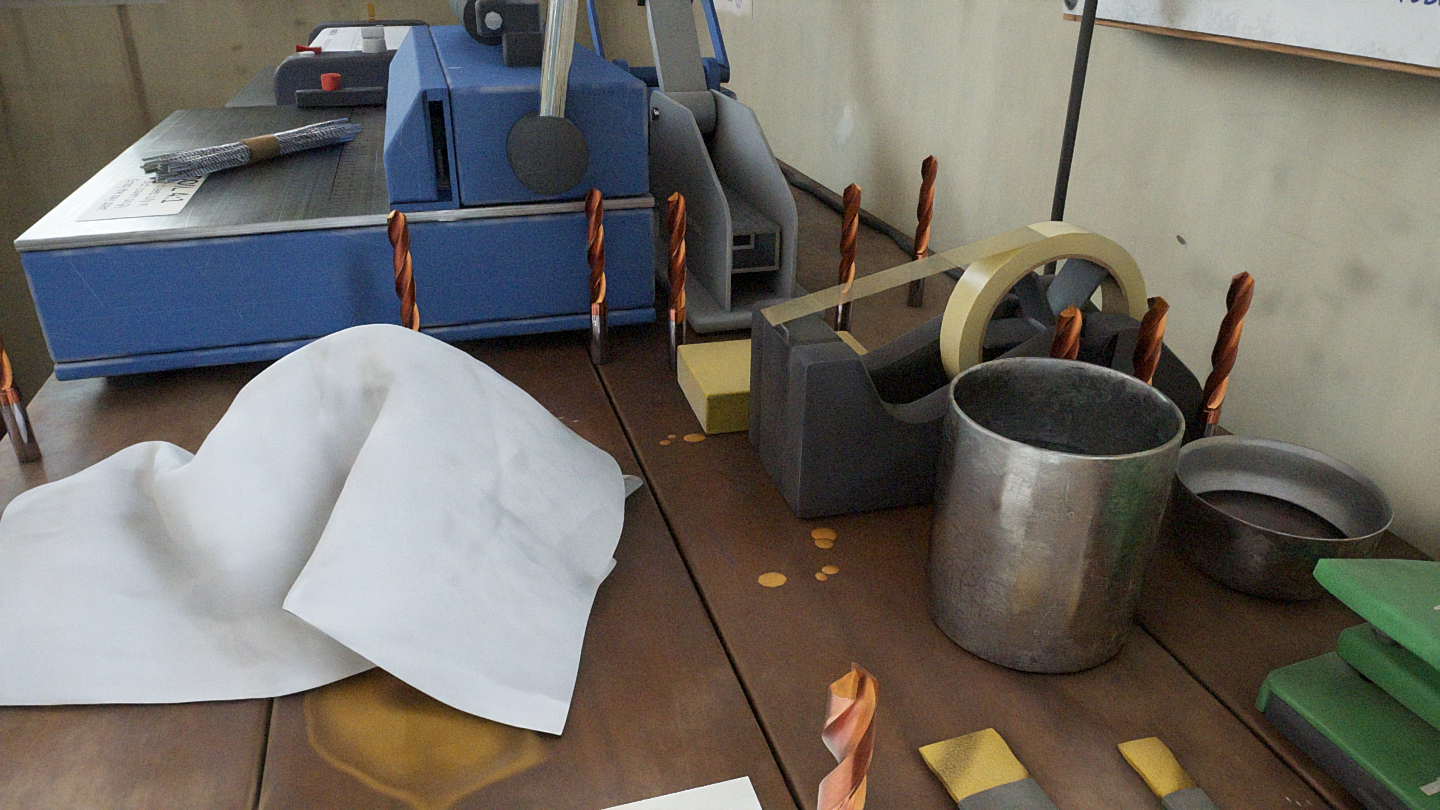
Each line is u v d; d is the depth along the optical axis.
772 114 1.074
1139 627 0.344
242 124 0.727
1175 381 0.423
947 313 0.426
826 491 0.397
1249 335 0.471
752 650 0.329
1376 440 0.409
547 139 0.480
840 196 0.908
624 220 0.536
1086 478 0.284
